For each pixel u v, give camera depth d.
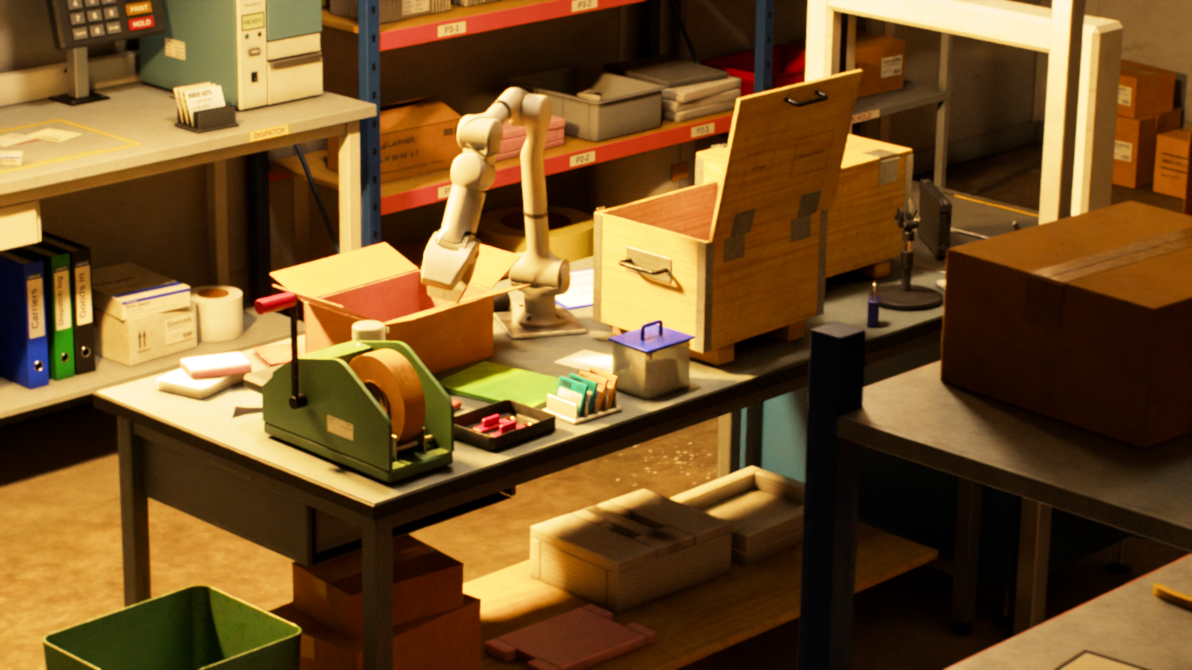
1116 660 3.141
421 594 5.395
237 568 6.618
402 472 4.964
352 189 7.339
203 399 5.372
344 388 4.984
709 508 6.446
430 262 5.385
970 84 10.221
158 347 7.264
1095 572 6.672
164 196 7.725
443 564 5.436
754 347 5.718
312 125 7.154
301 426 5.097
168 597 5.157
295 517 5.138
